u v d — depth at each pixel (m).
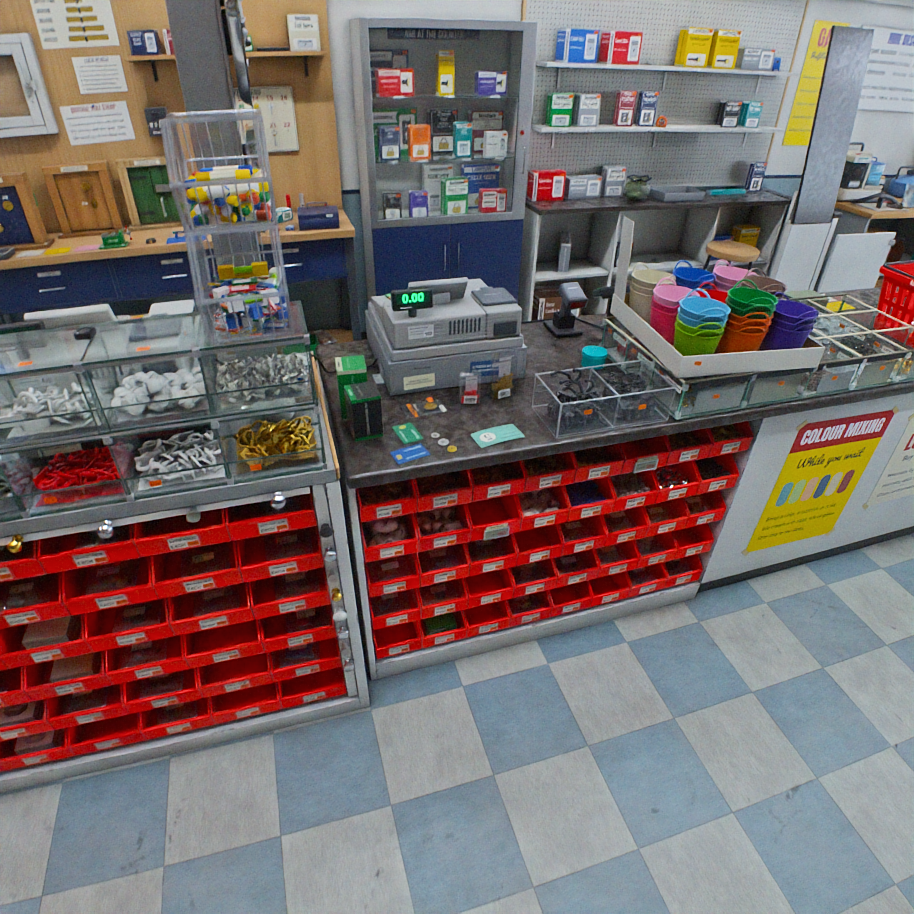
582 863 1.470
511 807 1.583
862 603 2.171
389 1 2.822
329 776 1.644
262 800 1.584
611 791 1.619
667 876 1.443
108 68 2.586
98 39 2.514
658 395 1.683
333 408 1.616
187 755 1.680
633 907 1.388
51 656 1.349
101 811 1.541
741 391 1.609
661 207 3.504
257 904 1.381
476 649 1.963
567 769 1.670
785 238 3.501
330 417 1.653
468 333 1.638
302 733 1.746
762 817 1.557
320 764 1.671
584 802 1.595
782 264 3.587
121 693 1.518
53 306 2.735
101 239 2.791
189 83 1.092
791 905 1.383
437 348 1.632
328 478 1.273
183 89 1.095
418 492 1.509
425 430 1.533
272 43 2.724
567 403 1.568
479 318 1.619
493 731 1.763
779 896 1.400
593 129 3.293
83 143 2.725
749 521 2.004
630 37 3.086
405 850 1.491
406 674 1.919
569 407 1.541
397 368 1.626
